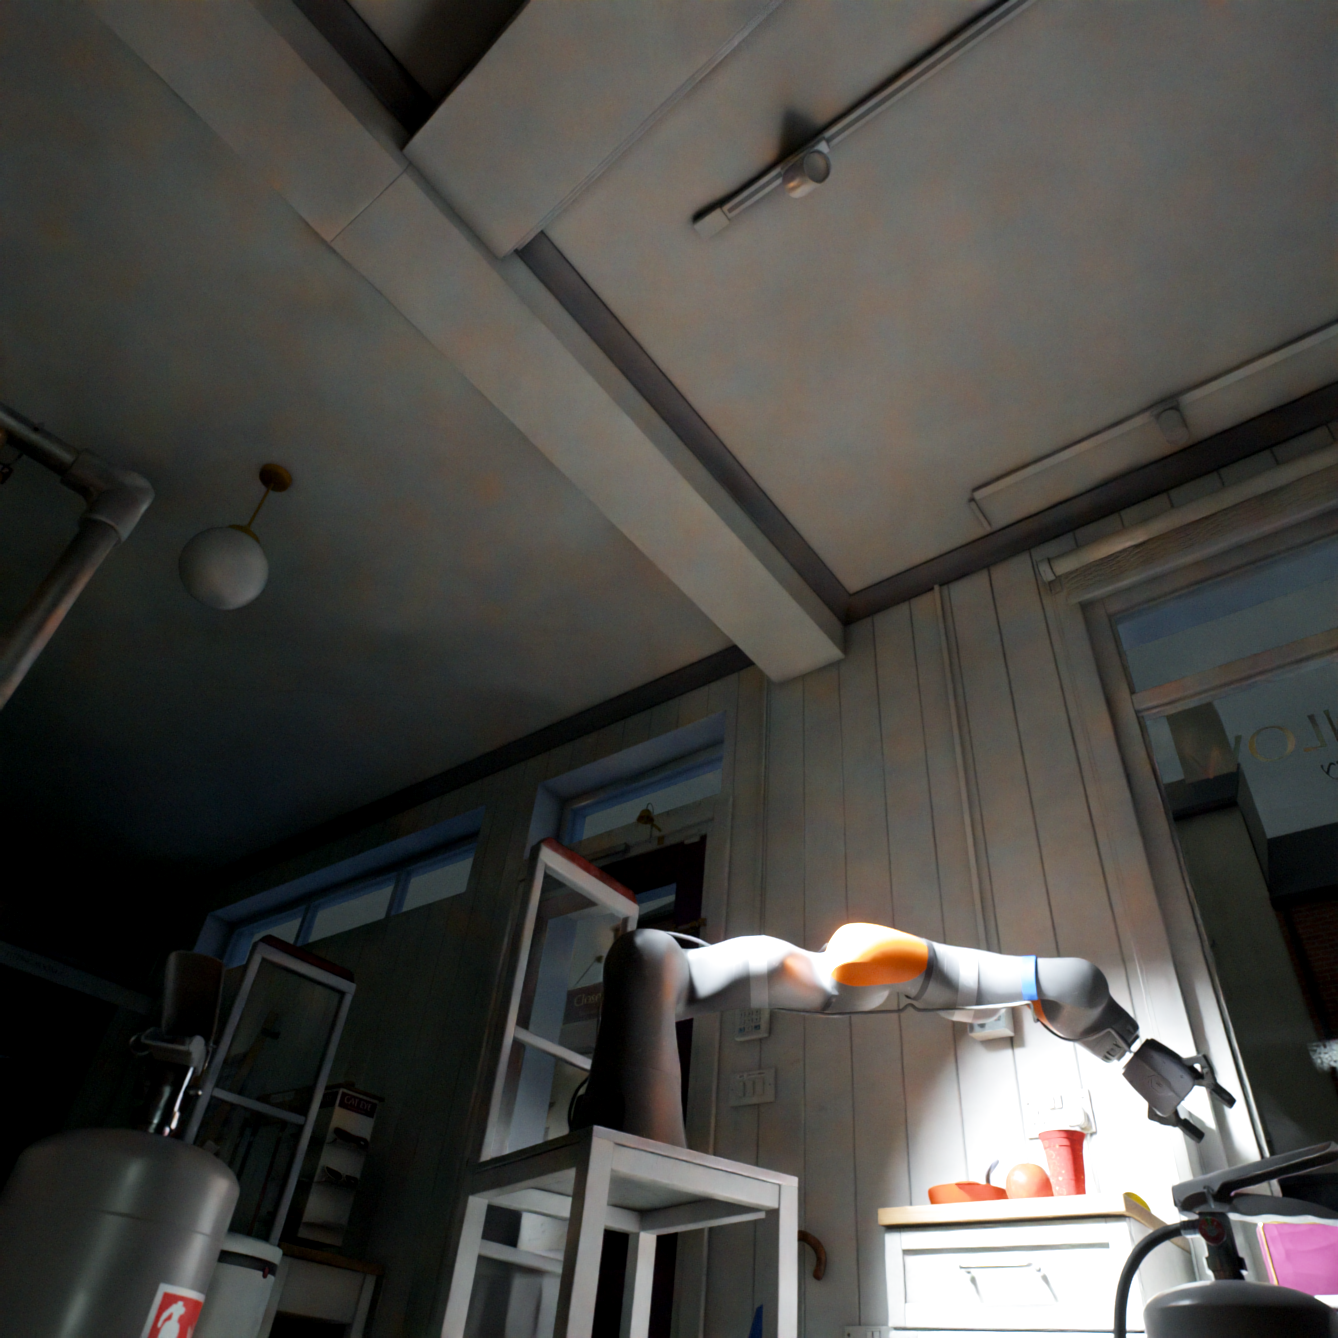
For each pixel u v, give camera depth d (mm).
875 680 3061
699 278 2446
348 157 2066
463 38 2061
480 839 3980
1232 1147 1800
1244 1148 1787
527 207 2170
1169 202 2200
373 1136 3342
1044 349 2515
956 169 2185
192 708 4148
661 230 2356
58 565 928
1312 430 2544
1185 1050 1912
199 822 4959
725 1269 2262
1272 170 2127
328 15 2015
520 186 2135
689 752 3678
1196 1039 1942
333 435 2933
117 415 2937
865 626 3233
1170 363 2514
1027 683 2677
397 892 4471
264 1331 2610
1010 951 2267
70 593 922
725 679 3552
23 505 3272
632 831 3367
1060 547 2881
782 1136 2367
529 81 1965
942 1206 1630
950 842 2544
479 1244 1611
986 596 2961
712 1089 2553
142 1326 767
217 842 5118
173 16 1879
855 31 1990
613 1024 1714
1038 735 2558
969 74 2033
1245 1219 1083
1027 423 2696
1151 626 2795
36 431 960
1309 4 1885
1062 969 1705
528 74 1955
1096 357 2520
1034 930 2258
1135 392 2590
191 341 2711
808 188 2093
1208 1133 1808
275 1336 3083
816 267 2397
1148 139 2100
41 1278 747
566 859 2278
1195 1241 1640
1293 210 2189
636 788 3825
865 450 2816
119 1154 811
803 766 3051
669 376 2678
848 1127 2272
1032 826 2417
